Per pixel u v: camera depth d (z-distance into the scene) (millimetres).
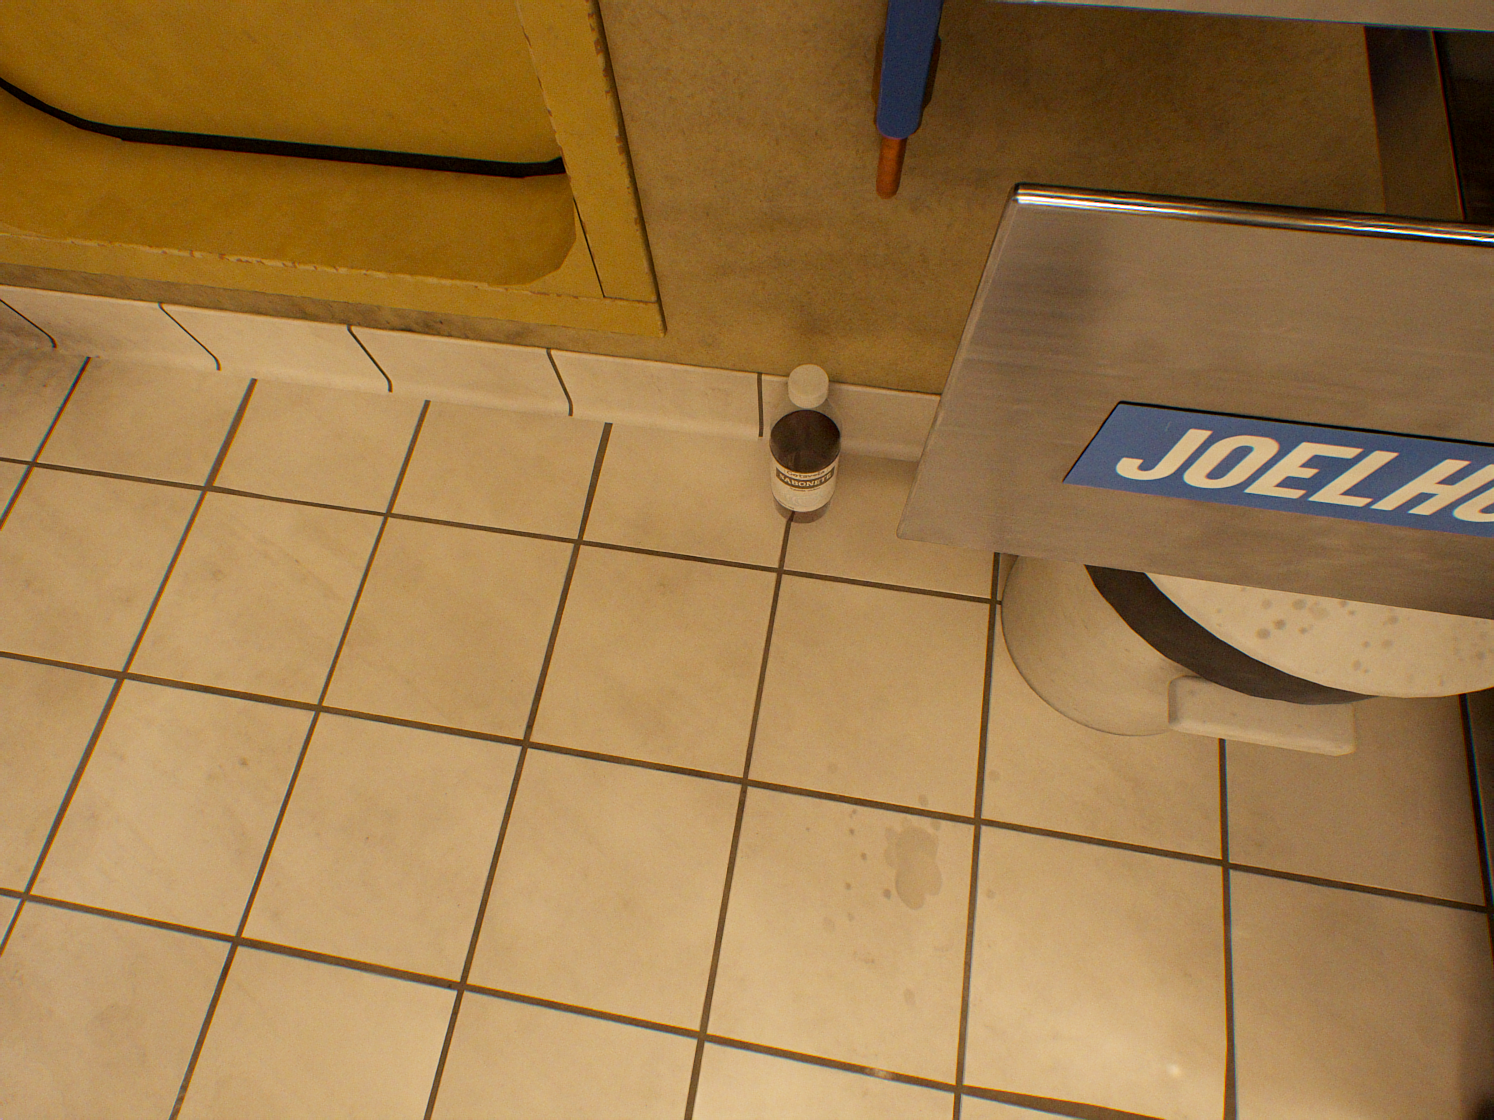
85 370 956
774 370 780
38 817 775
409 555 851
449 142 738
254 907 736
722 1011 687
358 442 903
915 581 813
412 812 758
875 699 773
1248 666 459
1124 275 150
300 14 642
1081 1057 663
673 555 837
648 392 848
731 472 866
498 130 716
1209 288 149
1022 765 745
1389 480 195
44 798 781
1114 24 431
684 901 719
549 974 704
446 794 763
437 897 731
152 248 753
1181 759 740
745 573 825
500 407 908
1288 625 417
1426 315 146
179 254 753
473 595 832
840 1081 665
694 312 718
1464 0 114
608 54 497
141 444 916
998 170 528
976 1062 665
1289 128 467
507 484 875
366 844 750
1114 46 442
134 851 759
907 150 525
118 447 917
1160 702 608
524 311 743
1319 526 222
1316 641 415
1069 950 690
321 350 881
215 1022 704
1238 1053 658
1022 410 195
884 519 838
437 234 741
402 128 732
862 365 748
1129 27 431
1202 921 693
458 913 725
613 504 860
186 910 738
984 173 532
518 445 892
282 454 903
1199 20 422
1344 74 434
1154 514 231
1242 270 144
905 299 656
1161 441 196
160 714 804
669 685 788
